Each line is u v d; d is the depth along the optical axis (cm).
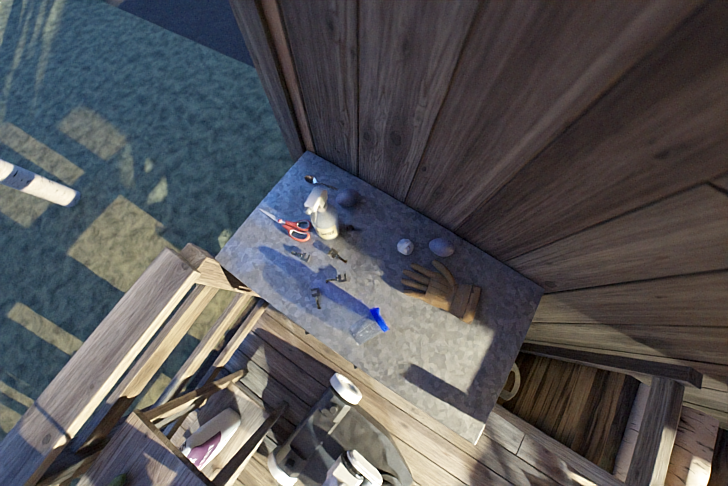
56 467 57.9
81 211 177.9
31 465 48.3
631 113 26.7
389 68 41.7
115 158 194.0
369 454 113.9
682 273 39.2
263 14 45.4
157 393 137.8
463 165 51.6
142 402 136.0
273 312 152.6
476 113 39.6
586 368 83.7
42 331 148.6
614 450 66.2
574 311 72.3
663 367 58.5
